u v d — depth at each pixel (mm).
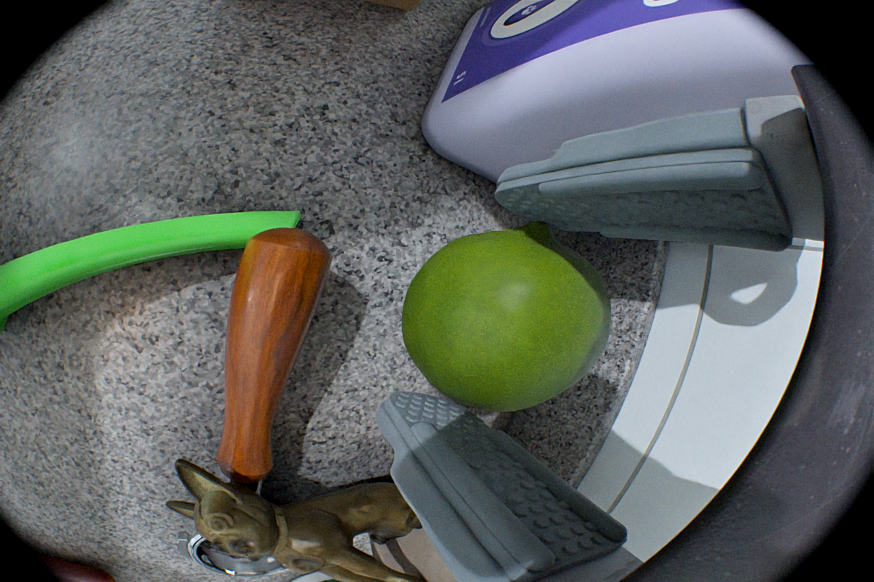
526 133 120
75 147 75
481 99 115
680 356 175
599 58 68
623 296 199
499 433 81
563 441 196
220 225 107
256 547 83
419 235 172
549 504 51
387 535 136
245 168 122
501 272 78
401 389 182
